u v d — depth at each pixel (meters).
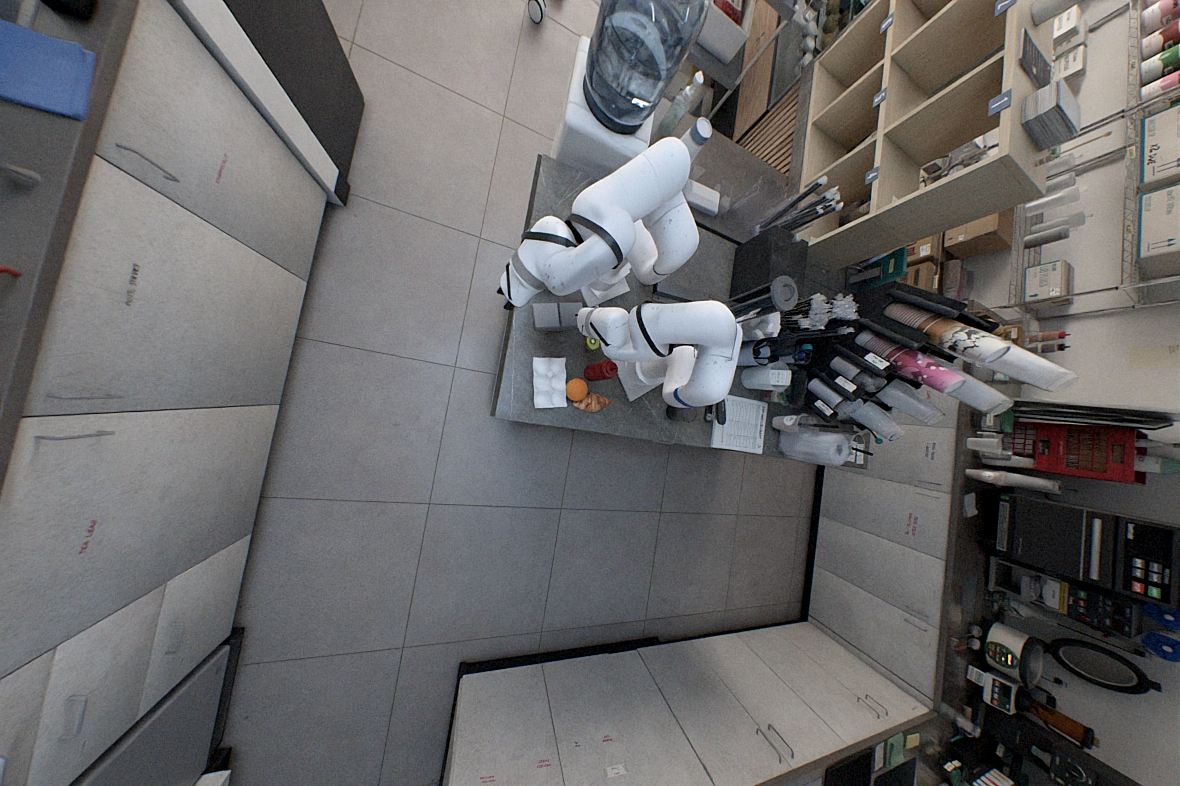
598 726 1.406
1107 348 1.919
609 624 1.969
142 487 0.799
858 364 1.035
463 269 1.642
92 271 0.626
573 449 1.876
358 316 1.466
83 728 0.750
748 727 1.521
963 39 0.971
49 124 0.545
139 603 0.840
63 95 0.544
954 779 1.682
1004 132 0.757
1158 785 1.564
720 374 0.529
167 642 0.946
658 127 1.053
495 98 1.701
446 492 1.611
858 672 2.034
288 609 1.367
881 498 2.216
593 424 0.953
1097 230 2.021
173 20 0.680
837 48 1.271
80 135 0.560
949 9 0.912
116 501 0.744
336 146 1.320
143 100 0.656
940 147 1.038
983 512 1.979
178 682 1.010
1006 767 1.919
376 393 1.494
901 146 1.058
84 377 0.644
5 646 0.590
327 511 1.421
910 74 1.085
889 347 0.983
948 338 0.857
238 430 1.085
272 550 1.346
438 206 1.595
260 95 0.911
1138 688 1.599
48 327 0.578
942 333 0.868
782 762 1.379
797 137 1.350
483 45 1.676
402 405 1.536
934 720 1.748
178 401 0.854
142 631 0.861
